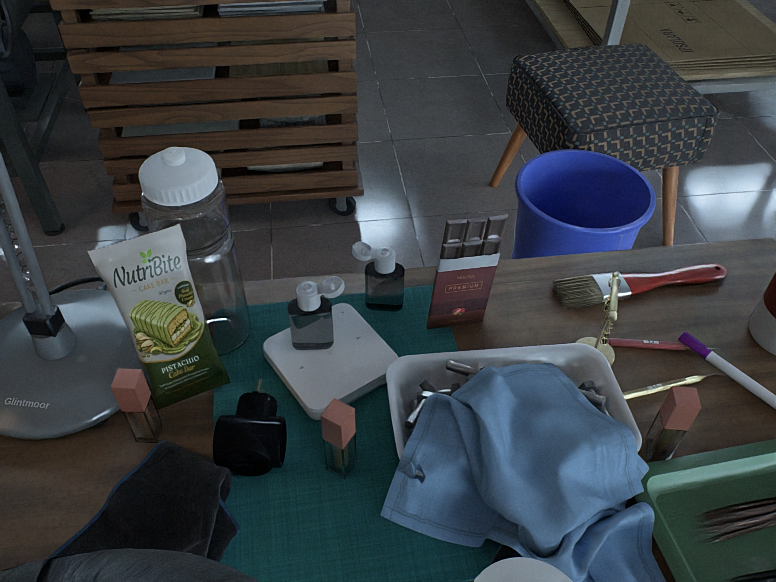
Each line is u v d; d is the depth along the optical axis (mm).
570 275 813
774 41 2397
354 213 2061
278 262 1903
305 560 564
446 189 2151
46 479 616
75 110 2458
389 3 3154
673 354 729
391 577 555
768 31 2453
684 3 2620
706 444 650
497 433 579
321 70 1711
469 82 2638
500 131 2394
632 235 1430
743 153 2315
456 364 658
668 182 1827
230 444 592
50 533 580
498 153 2297
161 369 637
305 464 627
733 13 2559
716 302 784
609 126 1606
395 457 633
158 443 621
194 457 603
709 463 613
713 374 706
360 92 2574
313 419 662
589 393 645
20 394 648
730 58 2320
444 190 2148
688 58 2297
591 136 1604
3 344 690
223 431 597
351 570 559
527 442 590
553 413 599
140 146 1749
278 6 1589
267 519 589
